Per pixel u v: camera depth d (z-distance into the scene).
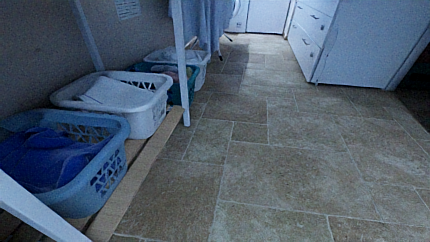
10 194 0.280
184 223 0.758
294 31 2.688
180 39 0.879
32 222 0.327
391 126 1.309
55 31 0.827
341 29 1.470
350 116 1.400
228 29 3.538
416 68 1.670
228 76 1.929
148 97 0.953
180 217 0.777
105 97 0.955
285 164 1.017
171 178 0.931
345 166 1.012
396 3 1.312
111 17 1.140
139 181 0.729
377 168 1.004
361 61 1.605
